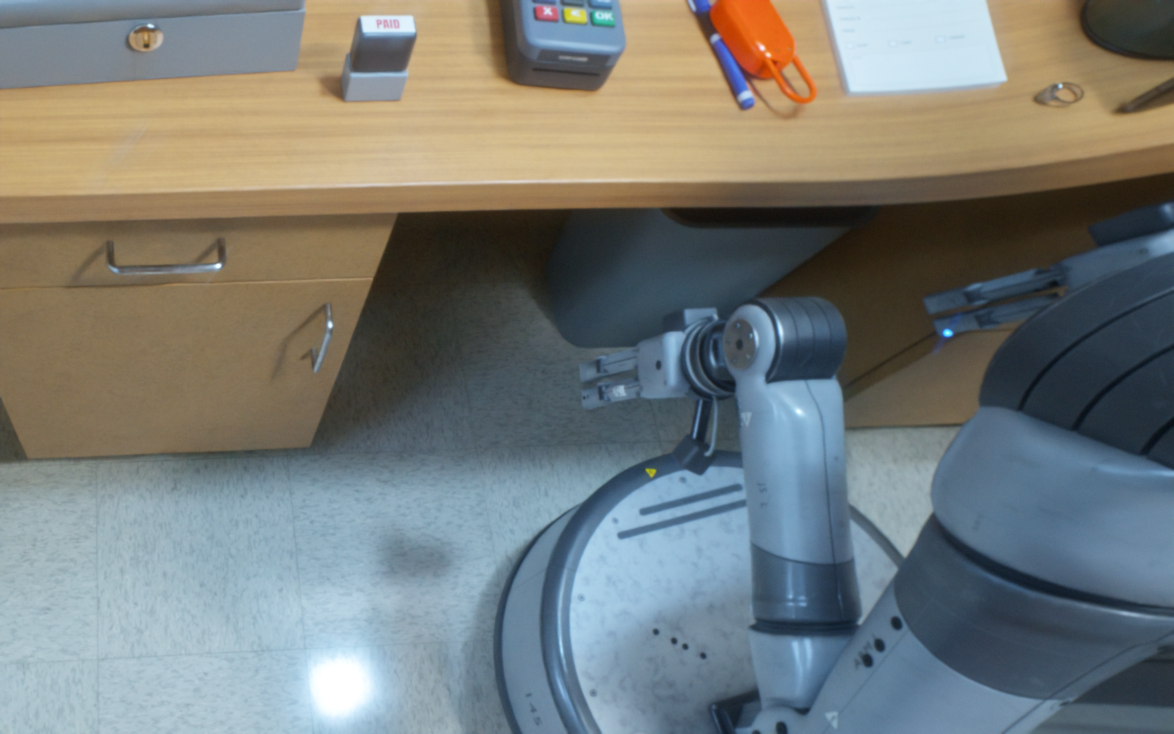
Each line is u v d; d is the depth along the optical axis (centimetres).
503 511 144.1
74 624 135.8
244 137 74.5
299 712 132.4
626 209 126.8
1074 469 44.3
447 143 74.9
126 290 91.6
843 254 128.7
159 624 136.2
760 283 133.3
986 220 108.4
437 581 139.8
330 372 112.0
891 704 55.7
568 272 149.0
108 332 99.5
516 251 161.2
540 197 75.7
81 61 73.5
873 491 147.3
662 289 134.0
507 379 152.3
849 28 80.1
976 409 135.4
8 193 71.9
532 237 162.4
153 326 98.8
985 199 108.6
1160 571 44.5
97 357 104.9
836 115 77.4
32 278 88.7
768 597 66.6
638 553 115.2
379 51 71.1
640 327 146.9
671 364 76.5
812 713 61.7
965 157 76.0
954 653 51.9
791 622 65.5
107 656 134.3
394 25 70.0
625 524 116.5
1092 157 76.1
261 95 76.1
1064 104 77.2
